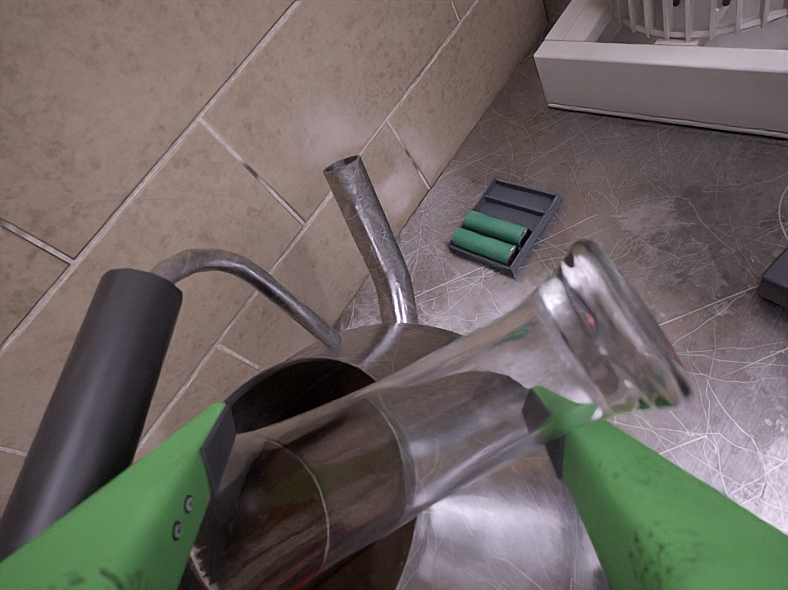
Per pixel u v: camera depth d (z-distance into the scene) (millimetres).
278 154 324
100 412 118
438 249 397
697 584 75
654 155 352
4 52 215
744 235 299
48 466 110
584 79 370
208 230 308
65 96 235
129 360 127
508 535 167
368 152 377
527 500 175
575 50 362
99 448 116
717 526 85
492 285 359
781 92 292
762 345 267
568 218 358
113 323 128
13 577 81
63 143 241
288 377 295
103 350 125
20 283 248
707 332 282
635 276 316
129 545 88
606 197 353
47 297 259
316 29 313
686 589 75
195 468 113
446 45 395
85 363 123
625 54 338
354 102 352
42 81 227
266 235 339
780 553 79
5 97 220
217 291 327
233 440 137
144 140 265
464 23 401
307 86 322
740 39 358
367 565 243
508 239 358
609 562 97
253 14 282
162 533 96
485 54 431
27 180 236
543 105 423
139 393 127
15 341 255
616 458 105
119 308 131
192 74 271
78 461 112
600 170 366
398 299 294
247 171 313
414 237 415
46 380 272
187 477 109
